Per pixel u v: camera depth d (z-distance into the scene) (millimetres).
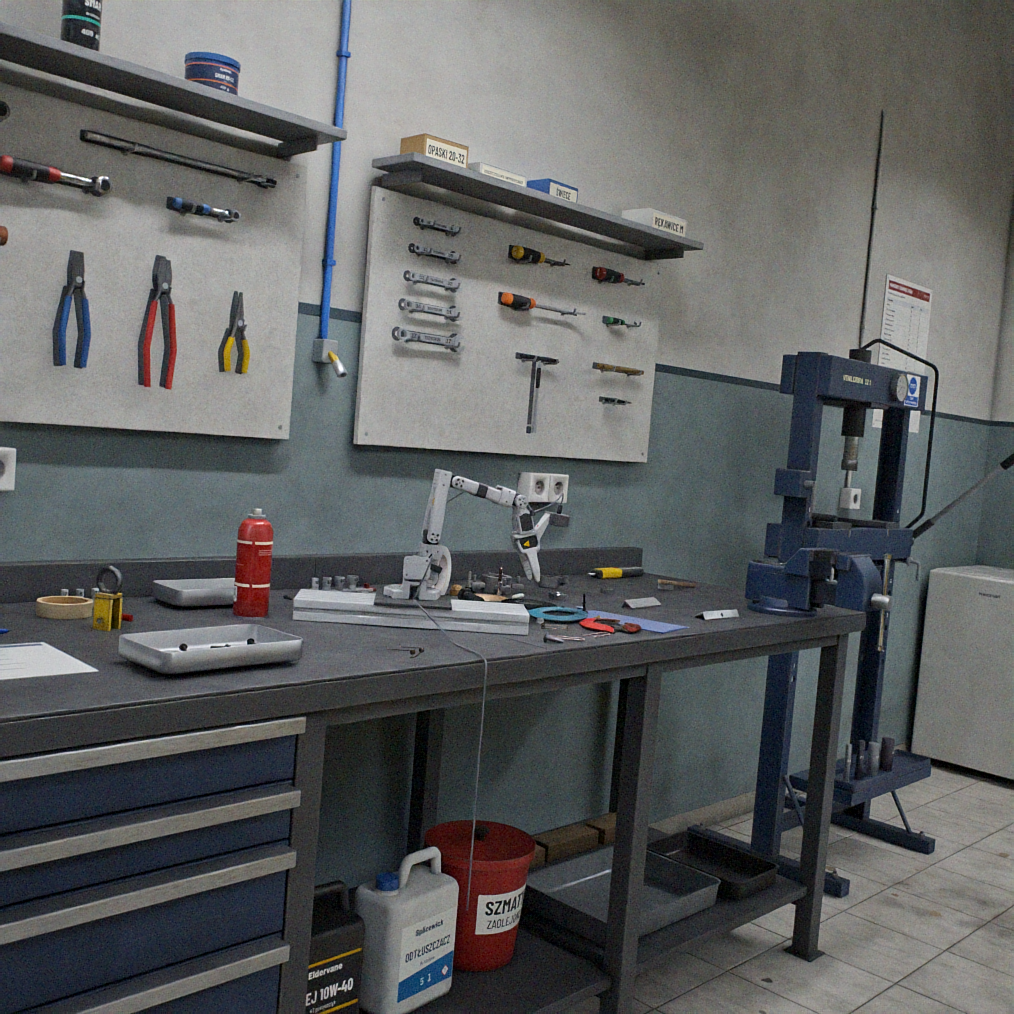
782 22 3696
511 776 3108
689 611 2629
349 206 2525
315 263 2475
